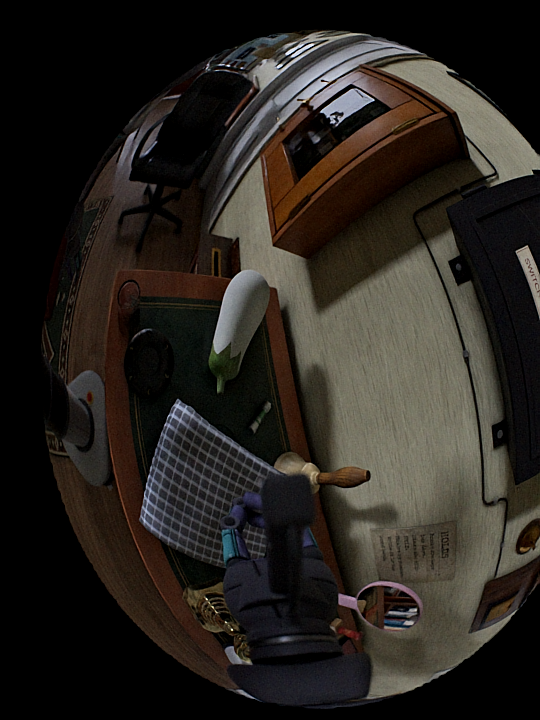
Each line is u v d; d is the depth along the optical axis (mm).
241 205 654
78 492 272
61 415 136
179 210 1174
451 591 213
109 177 457
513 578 105
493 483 205
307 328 438
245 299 302
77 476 310
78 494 266
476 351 234
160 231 1033
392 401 325
